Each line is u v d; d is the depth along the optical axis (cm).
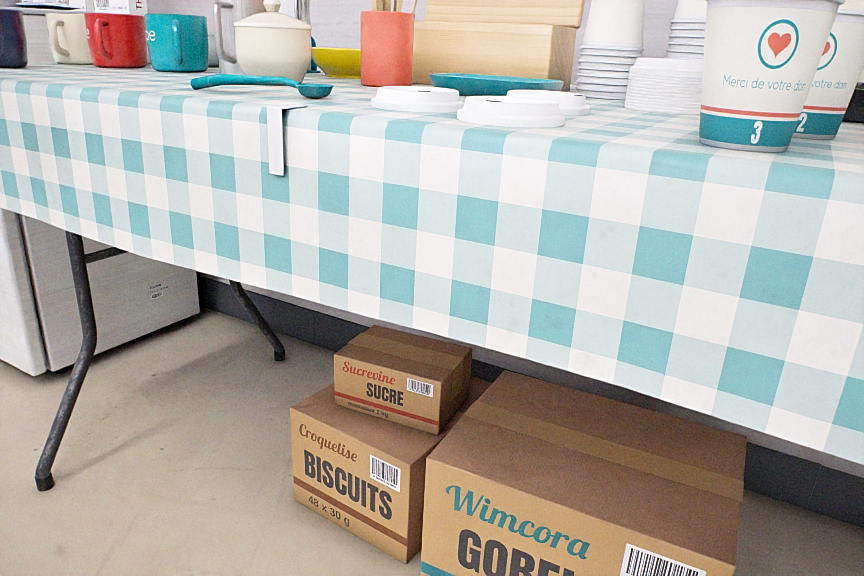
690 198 36.8
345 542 106.3
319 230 52.3
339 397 108.8
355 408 108.0
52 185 71.6
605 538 77.3
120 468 121.6
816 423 36.5
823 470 115.2
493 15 93.2
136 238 65.7
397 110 53.4
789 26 35.8
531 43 80.9
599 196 39.5
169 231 62.7
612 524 76.2
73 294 149.7
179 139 58.2
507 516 83.5
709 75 39.9
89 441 129.2
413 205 46.8
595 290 41.5
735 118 39.0
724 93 39.0
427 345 110.6
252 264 57.8
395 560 103.1
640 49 76.6
